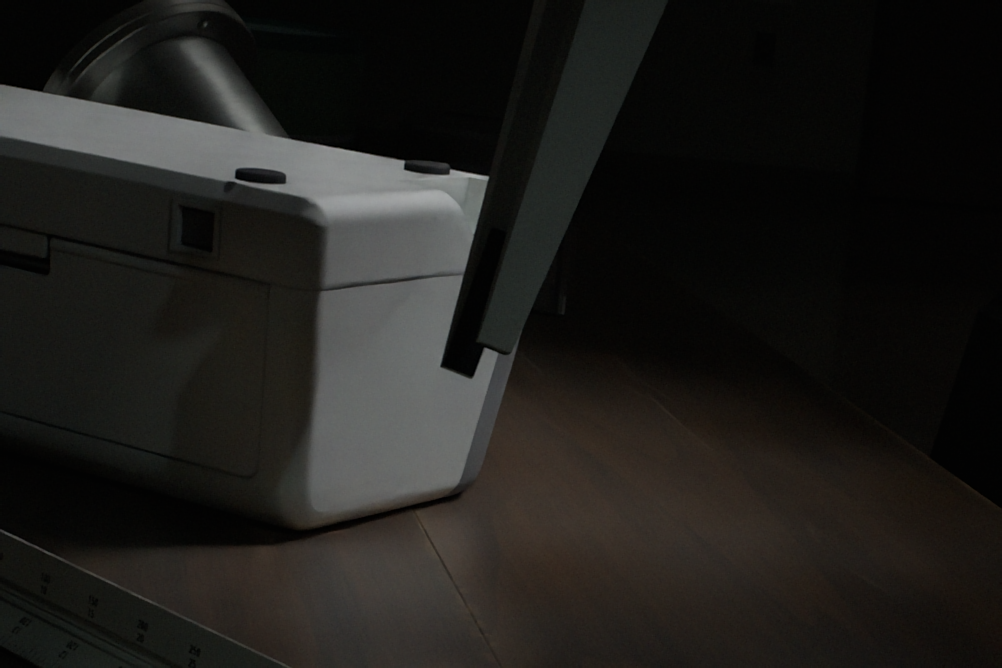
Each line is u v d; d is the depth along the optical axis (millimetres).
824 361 5641
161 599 619
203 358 685
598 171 8675
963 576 739
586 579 685
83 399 710
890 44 8936
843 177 8929
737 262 7044
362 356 690
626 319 1112
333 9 8266
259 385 678
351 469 698
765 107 8775
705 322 1131
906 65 8977
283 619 615
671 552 724
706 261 6987
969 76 9055
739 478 829
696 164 8765
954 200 9186
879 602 699
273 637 600
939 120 9075
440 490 741
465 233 720
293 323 667
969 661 653
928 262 7558
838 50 8785
